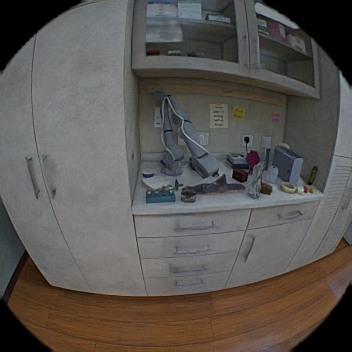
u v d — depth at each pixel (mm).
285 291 1107
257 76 705
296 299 1002
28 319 751
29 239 829
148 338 871
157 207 754
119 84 545
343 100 574
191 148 861
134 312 1058
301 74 829
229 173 1069
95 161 664
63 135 602
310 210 892
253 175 1051
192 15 615
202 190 866
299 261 1171
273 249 1005
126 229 821
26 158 579
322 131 796
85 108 569
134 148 904
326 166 801
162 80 1017
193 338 872
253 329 869
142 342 838
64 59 464
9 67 405
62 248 864
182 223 828
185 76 968
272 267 1112
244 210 827
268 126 1193
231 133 1207
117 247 872
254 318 953
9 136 557
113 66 511
